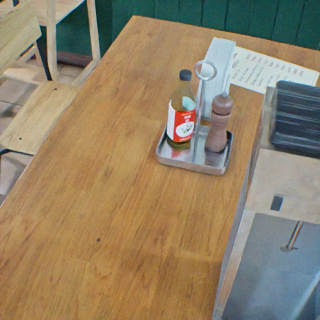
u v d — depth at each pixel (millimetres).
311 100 563
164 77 1362
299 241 821
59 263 899
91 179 1062
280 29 2188
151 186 1056
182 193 1045
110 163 1101
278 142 525
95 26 2343
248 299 846
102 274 887
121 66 1394
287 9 2107
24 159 2147
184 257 924
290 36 2198
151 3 2292
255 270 892
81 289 861
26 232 948
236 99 1303
